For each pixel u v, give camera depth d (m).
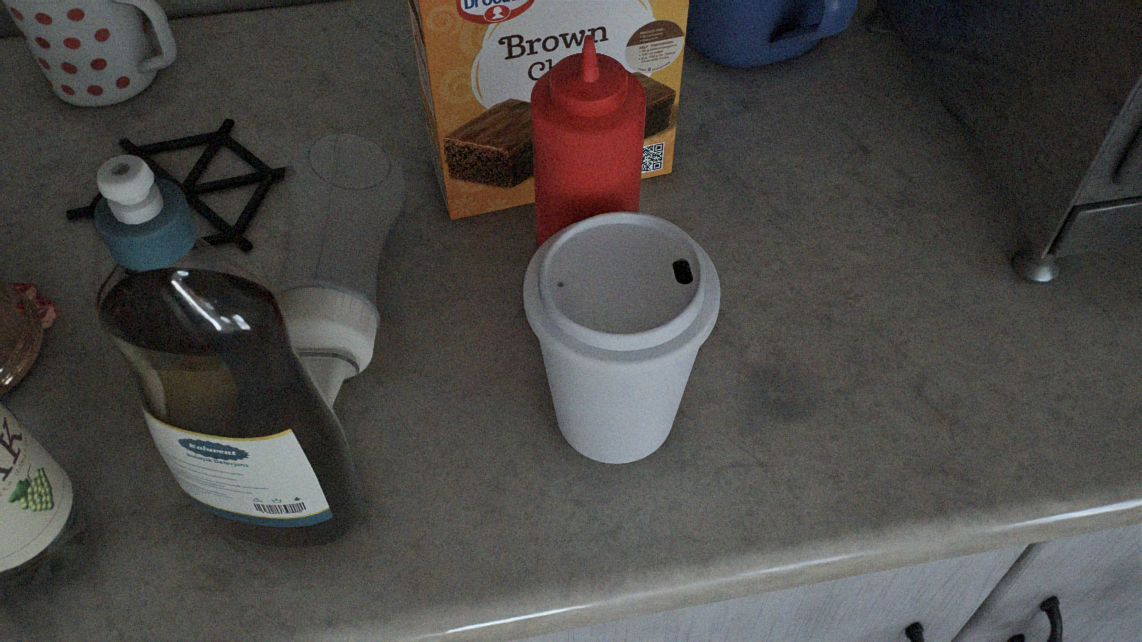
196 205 0.650
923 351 0.582
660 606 0.505
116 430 0.552
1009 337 0.588
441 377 0.572
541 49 0.564
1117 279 0.615
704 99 0.720
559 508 0.521
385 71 0.741
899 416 0.555
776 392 0.565
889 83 0.730
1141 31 0.472
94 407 0.561
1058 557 0.604
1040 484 0.529
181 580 0.498
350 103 0.719
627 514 0.519
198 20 0.779
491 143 0.606
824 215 0.649
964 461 0.537
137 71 0.712
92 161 0.683
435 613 0.489
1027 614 0.680
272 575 0.499
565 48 0.568
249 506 0.470
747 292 0.610
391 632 0.485
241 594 0.493
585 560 0.503
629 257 0.472
